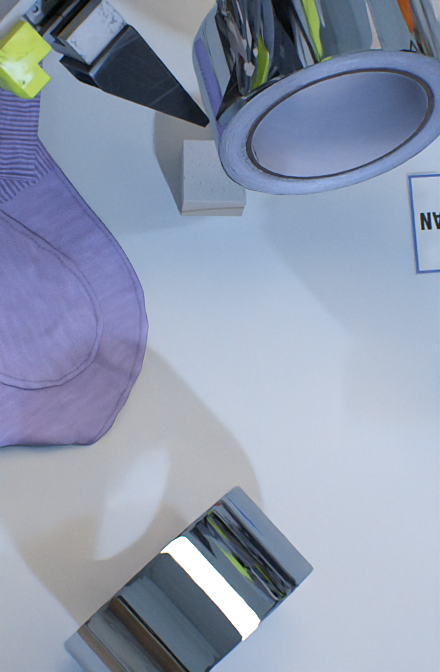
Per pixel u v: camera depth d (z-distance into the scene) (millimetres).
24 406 910
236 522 826
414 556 919
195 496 918
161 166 945
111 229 938
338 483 923
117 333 924
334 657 908
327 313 937
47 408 912
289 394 929
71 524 912
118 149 945
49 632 903
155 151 946
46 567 908
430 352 936
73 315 923
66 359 919
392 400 931
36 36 751
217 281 936
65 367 918
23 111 942
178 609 804
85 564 909
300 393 929
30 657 900
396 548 919
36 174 938
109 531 912
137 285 930
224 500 830
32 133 939
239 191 914
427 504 923
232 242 940
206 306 934
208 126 949
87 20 758
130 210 940
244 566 815
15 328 918
